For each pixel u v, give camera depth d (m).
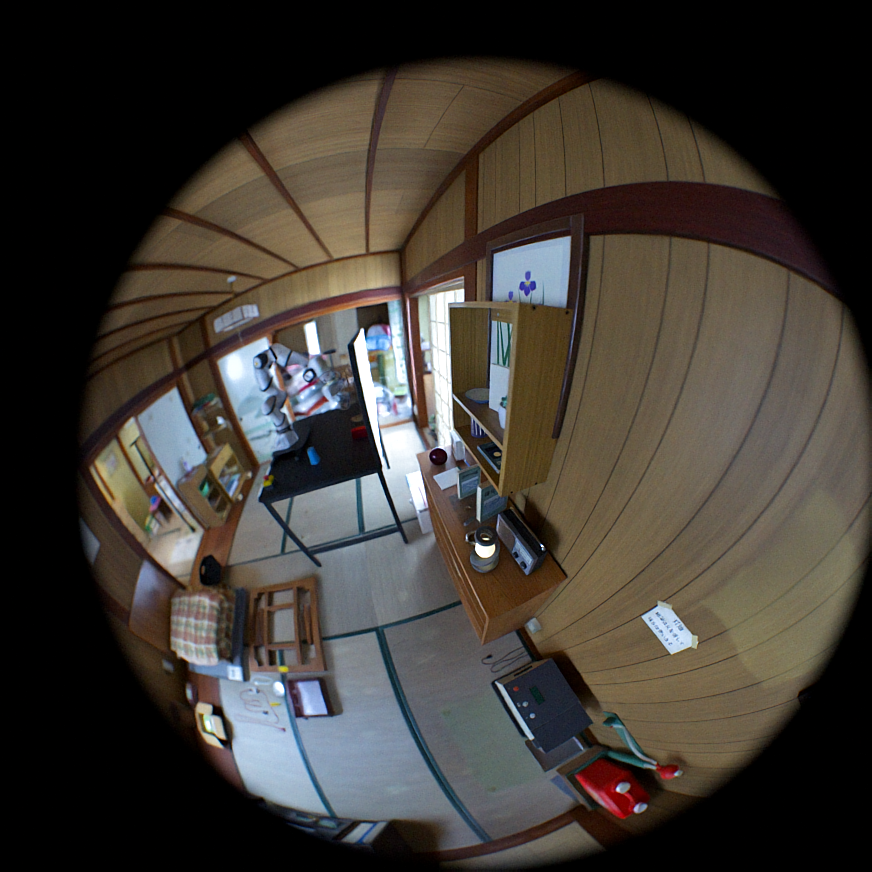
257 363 0.874
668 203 0.102
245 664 0.639
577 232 0.279
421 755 0.541
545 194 0.290
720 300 0.140
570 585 0.698
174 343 0.754
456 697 0.882
